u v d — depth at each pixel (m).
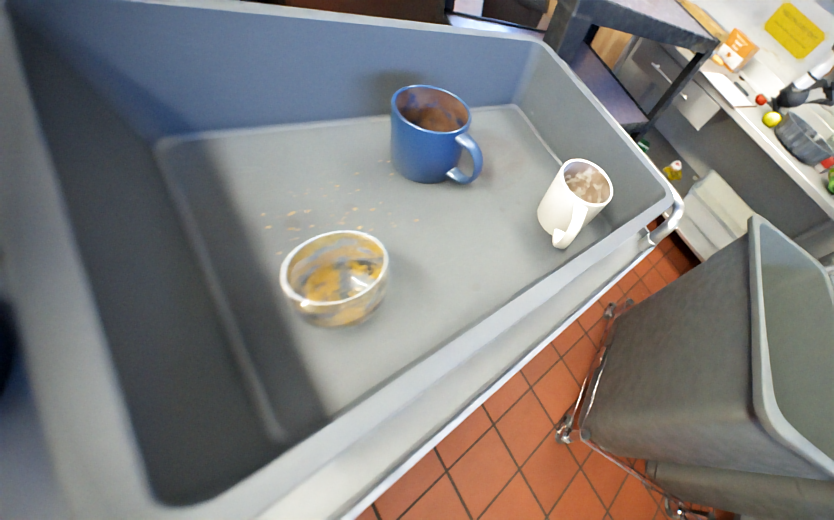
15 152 0.149
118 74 0.236
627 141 0.459
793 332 0.762
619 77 2.333
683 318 0.781
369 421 0.157
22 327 0.124
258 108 0.312
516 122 0.547
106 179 0.189
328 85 0.340
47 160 0.153
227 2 0.254
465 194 0.407
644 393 0.731
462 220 0.383
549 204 0.411
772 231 0.796
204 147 0.292
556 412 1.045
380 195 0.350
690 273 0.929
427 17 1.262
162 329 0.169
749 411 0.481
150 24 0.230
